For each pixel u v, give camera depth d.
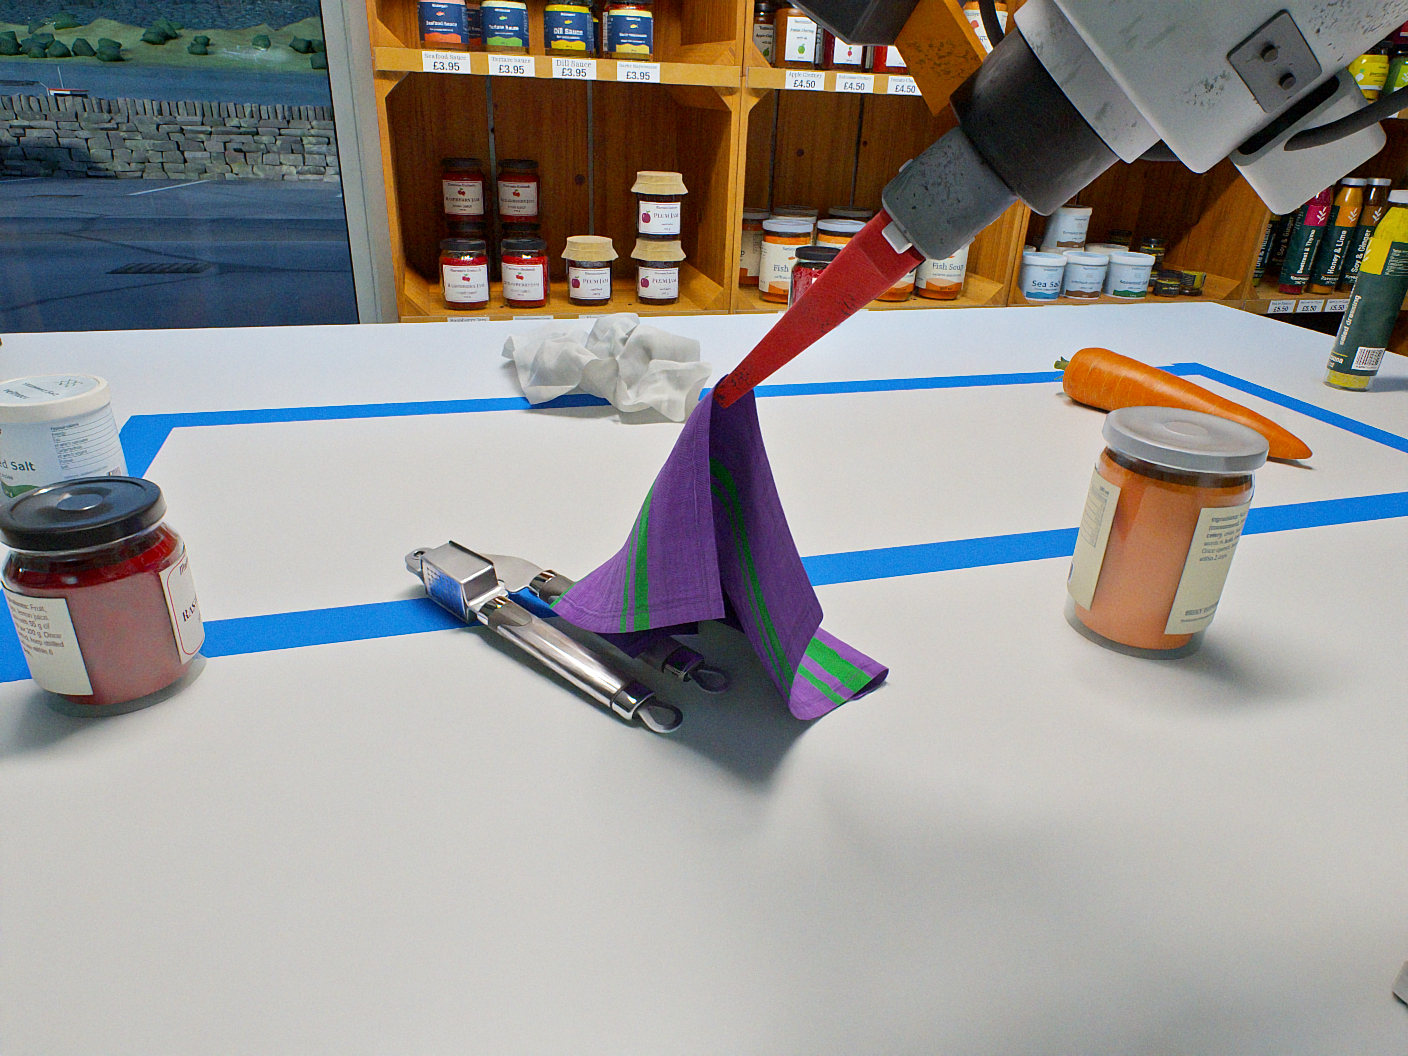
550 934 0.344
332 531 0.637
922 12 0.307
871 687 0.494
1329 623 0.580
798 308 0.361
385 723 0.451
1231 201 1.745
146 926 0.340
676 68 1.304
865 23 0.273
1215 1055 0.311
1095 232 1.969
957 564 0.631
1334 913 0.369
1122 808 0.419
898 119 1.749
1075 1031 0.317
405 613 0.544
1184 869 0.387
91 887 0.355
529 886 0.364
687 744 0.447
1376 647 0.556
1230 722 0.481
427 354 1.049
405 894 0.358
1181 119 0.269
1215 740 0.467
